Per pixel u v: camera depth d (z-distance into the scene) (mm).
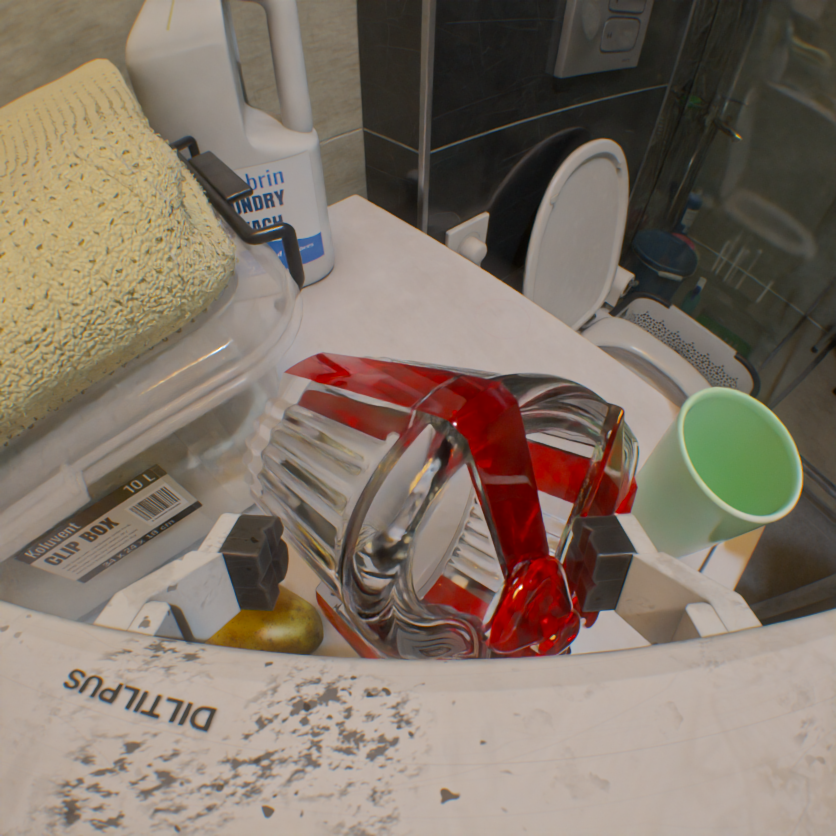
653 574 84
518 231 718
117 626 66
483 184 565
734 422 203
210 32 214
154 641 57
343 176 530
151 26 200
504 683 53
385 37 376
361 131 499
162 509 220
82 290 115
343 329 393
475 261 618
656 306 1280
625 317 1303
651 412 354
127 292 125
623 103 672
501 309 412
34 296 106
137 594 74
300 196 341
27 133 168
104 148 117
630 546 91
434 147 457
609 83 599
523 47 430
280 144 301
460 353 381
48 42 208
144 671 51
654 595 84
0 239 102
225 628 213
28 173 112
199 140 272
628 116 717
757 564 1109
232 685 51
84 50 235
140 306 131
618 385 368
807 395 1432
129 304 128
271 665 55
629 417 350
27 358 109
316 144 323
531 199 678
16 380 108
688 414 200
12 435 123
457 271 441
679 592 78
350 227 480
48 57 217
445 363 374
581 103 588
